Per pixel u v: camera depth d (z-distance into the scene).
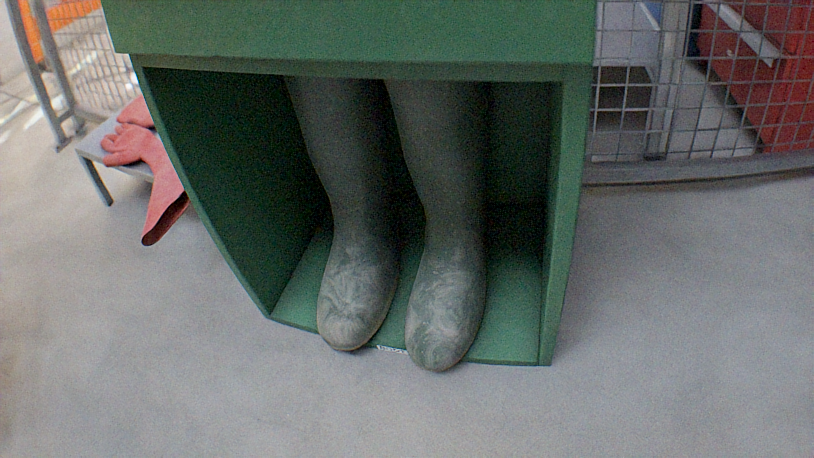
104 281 0.522
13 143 0.884
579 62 0.267
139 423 0.287
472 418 0.404
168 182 0.563
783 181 0.741
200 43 0.305
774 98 0.760
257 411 0.378
